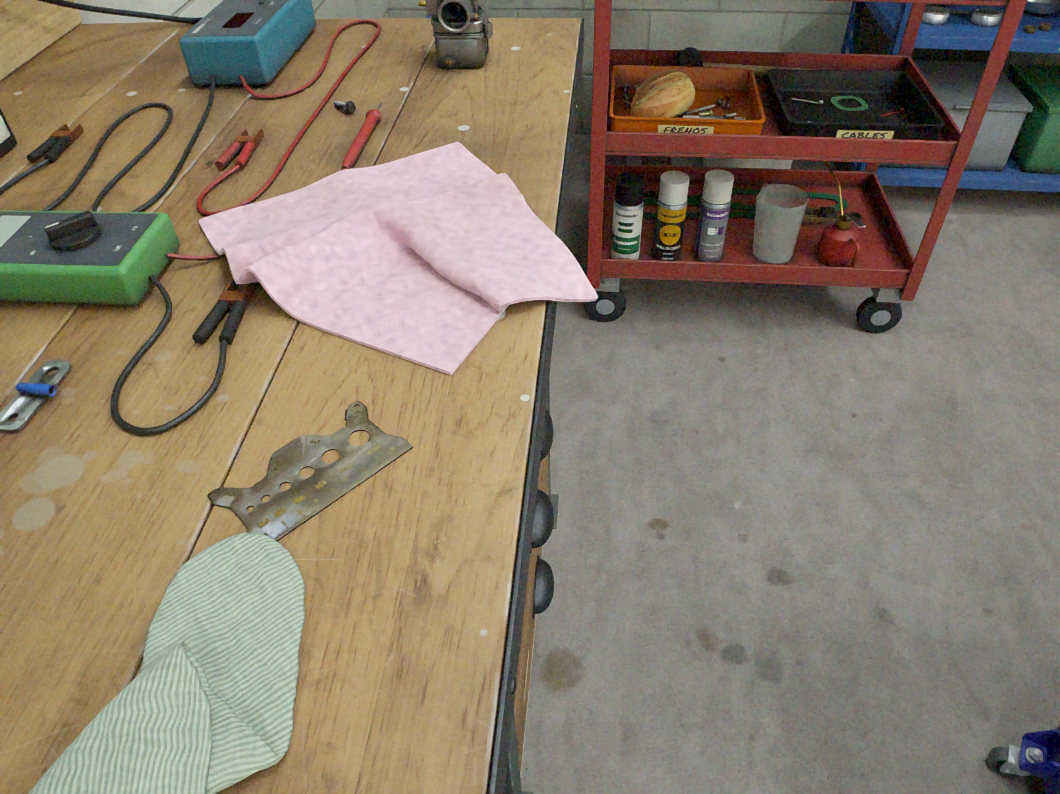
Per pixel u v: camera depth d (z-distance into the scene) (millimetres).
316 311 511
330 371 474
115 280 503
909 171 2128
